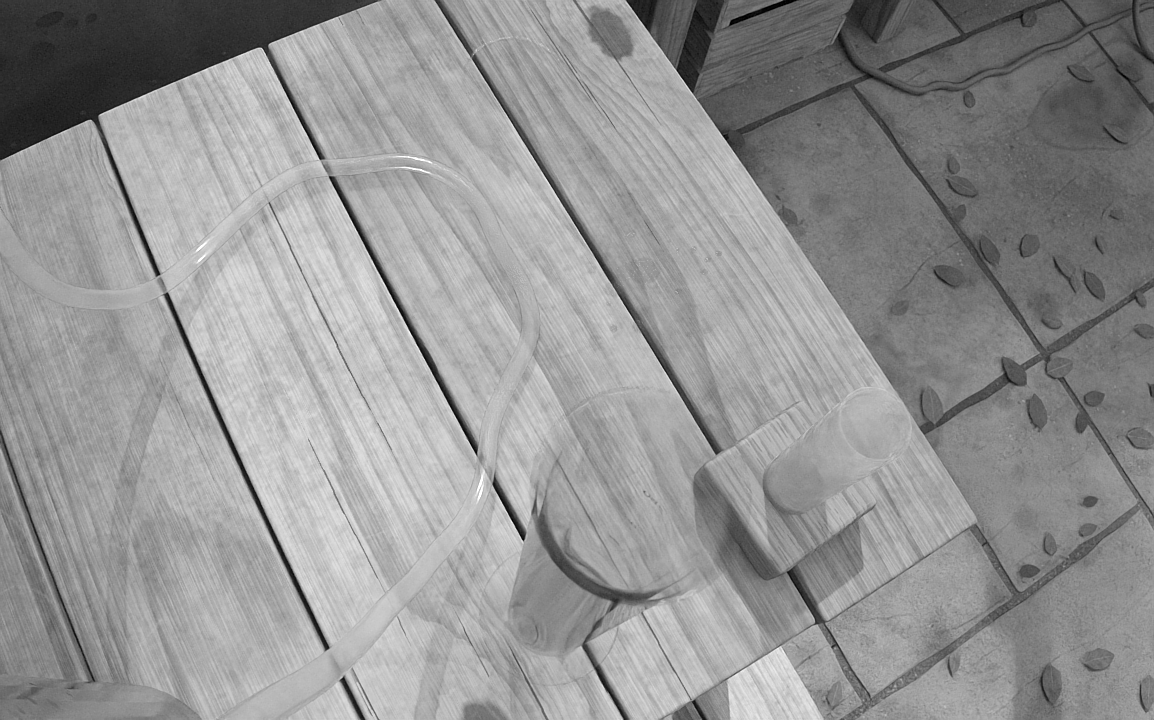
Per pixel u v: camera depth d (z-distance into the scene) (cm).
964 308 152.7
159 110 55.2
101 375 49.3
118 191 53.2
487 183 55.6
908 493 51.6
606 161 56.9
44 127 85.6
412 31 58.9
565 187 56.0
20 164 53.1
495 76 58.3
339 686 45.4
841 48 168.7
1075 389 149.6
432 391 50.9
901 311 150.4
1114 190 164.8
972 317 152.2
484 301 53.0
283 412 49.7
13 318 49.8
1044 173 164.0
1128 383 151.1
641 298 54.0
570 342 52.6
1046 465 144.4
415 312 52.3
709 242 55.7
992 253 156.2
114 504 47.0
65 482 47.1
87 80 83.6
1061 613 136.3
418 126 56.5
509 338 52.4
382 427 50.0
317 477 48.7
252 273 52.2
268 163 54.7
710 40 143.8
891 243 155.3
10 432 47.7
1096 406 148.9
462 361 51.6
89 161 53.6
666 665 47.2
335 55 57.7
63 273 51.0
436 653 46.3
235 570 46.6
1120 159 167.6
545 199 55.6
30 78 79.3
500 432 50.5
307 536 47.6
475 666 46.3
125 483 47.5
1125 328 154.8
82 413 48.5
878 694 130.2
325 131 55.7
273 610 46.2
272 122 55.7
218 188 53.8
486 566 48.1
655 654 47.3
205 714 44.1
